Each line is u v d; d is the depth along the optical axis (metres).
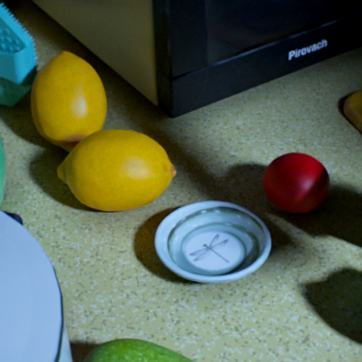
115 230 0.693
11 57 0.789
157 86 0.801
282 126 0.813
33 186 0.745
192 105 0.806
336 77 0.886
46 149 0.791
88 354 0.534
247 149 0.783
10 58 0.791
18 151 0.790
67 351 0.377
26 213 0.714
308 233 0.684
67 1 0.922
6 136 0.811
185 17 0.741
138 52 0.810
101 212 0.713
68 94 0.746
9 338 0.341
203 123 0.821
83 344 0.593
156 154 0.683
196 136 0.803
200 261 0.648
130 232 0.691
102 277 0.648
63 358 0.363
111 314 0.616
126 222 0.701
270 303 0.621
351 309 0.614
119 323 0.609
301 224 0.693
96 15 0.866
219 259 0.649
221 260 0.648
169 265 0.624
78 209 0.717
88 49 0.951
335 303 0.619
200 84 0.797
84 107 0.749
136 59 0.820
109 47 0.868
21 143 0.801
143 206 0.718
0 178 0.688
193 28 0.754
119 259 0.664
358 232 0.683
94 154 0.672
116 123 0.825
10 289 0.364
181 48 0.758
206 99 0.813
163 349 0.526
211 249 0.659
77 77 0.753
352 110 0.812
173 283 0.641
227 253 0.654
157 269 0.654
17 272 0.375
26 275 0.375
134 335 0.599
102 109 0.765
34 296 0.365
